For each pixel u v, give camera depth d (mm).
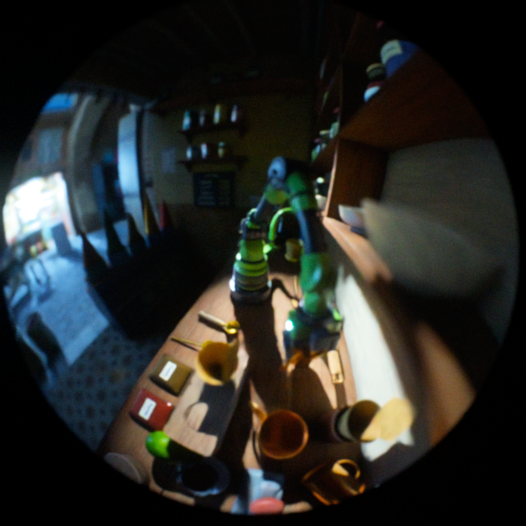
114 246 830
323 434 142
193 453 100
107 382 534
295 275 739
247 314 494
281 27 312
